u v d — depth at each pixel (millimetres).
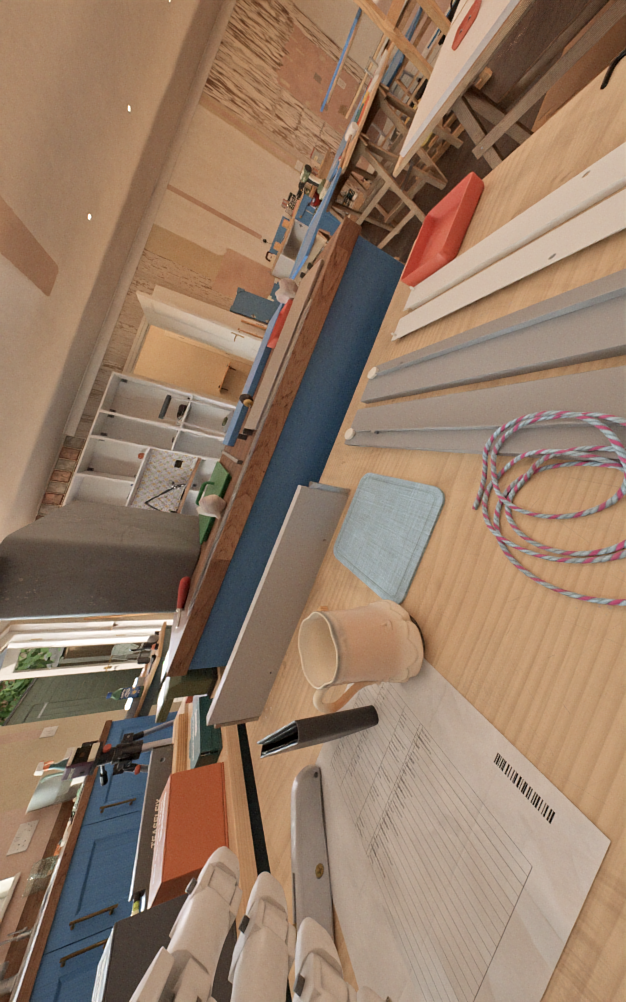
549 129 354
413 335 467
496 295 339
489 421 270
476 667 225
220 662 645
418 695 258
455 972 178
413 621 281
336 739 323
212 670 685
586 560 186
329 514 467
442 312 402
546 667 189
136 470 3873
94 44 1849
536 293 292
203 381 5353
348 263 594
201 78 3405
